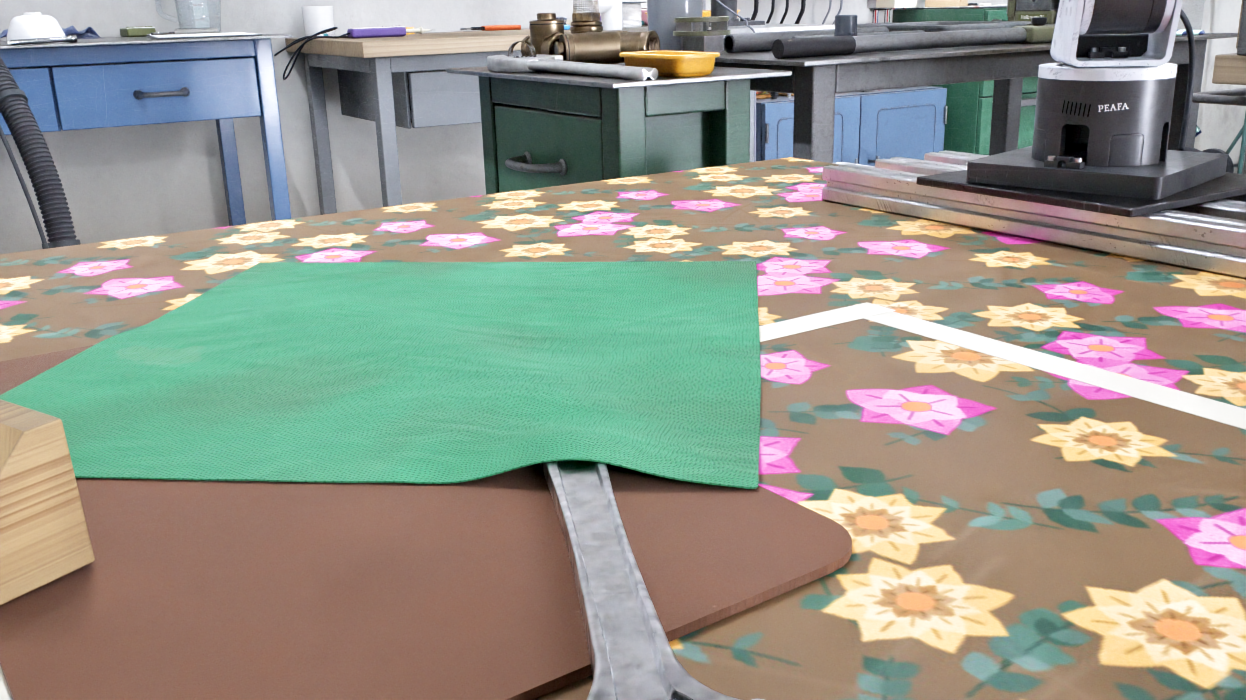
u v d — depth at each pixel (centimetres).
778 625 32.9
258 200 316.1
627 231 89.5
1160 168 79.8
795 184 109.5
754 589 34.1
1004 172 83.5
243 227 95.4
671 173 118.5
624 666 28.6
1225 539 37.3
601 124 132.4
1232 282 69.3
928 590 34.6
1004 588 34.6
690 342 59.5
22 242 287.5
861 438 46.6
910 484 42.1
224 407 50.7
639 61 133.3
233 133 299.9
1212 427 46.7
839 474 43.1
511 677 30.0
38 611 34.0
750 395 51.6
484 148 160.1
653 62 130.9
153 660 31.3
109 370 56.4
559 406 49.6
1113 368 54.3
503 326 63.6
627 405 50.2
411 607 33.6
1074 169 80.4
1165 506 39.7
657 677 28.1
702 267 76.3
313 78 309.2
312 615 33.4
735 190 107.1
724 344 59.0
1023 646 31.5
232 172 302.1
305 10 302.2
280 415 49.5
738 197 103.3
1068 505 40.0
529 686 29.6
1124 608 33.3
